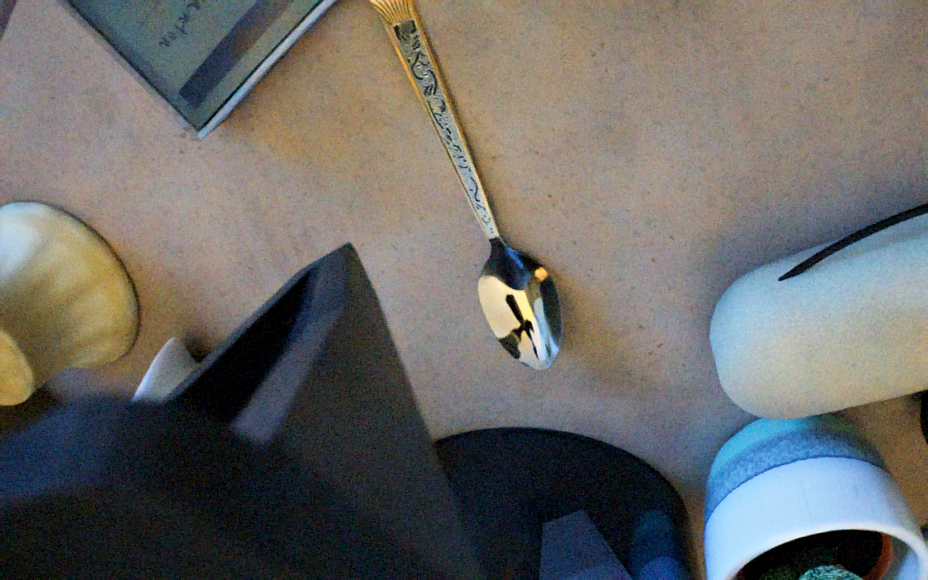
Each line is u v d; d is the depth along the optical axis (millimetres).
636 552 243
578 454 276
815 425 251
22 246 249
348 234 249
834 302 199
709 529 254
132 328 281
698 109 209
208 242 258
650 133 215
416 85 214
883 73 194
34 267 247
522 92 213
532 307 254
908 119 200
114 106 231
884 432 270
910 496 289
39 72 226
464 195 235
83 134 238
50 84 228
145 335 289
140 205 252
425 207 239
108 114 233
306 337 64
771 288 209
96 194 252
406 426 58
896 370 206
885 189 214
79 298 257
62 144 242
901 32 186
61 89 229
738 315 214
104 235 262
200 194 247
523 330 257
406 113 222
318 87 220
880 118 201
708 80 204
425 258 251
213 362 85
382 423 52
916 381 209
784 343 206
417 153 229
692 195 225
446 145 223
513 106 216
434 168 231
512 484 260
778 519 222
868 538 234
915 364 204
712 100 207
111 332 275
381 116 223
